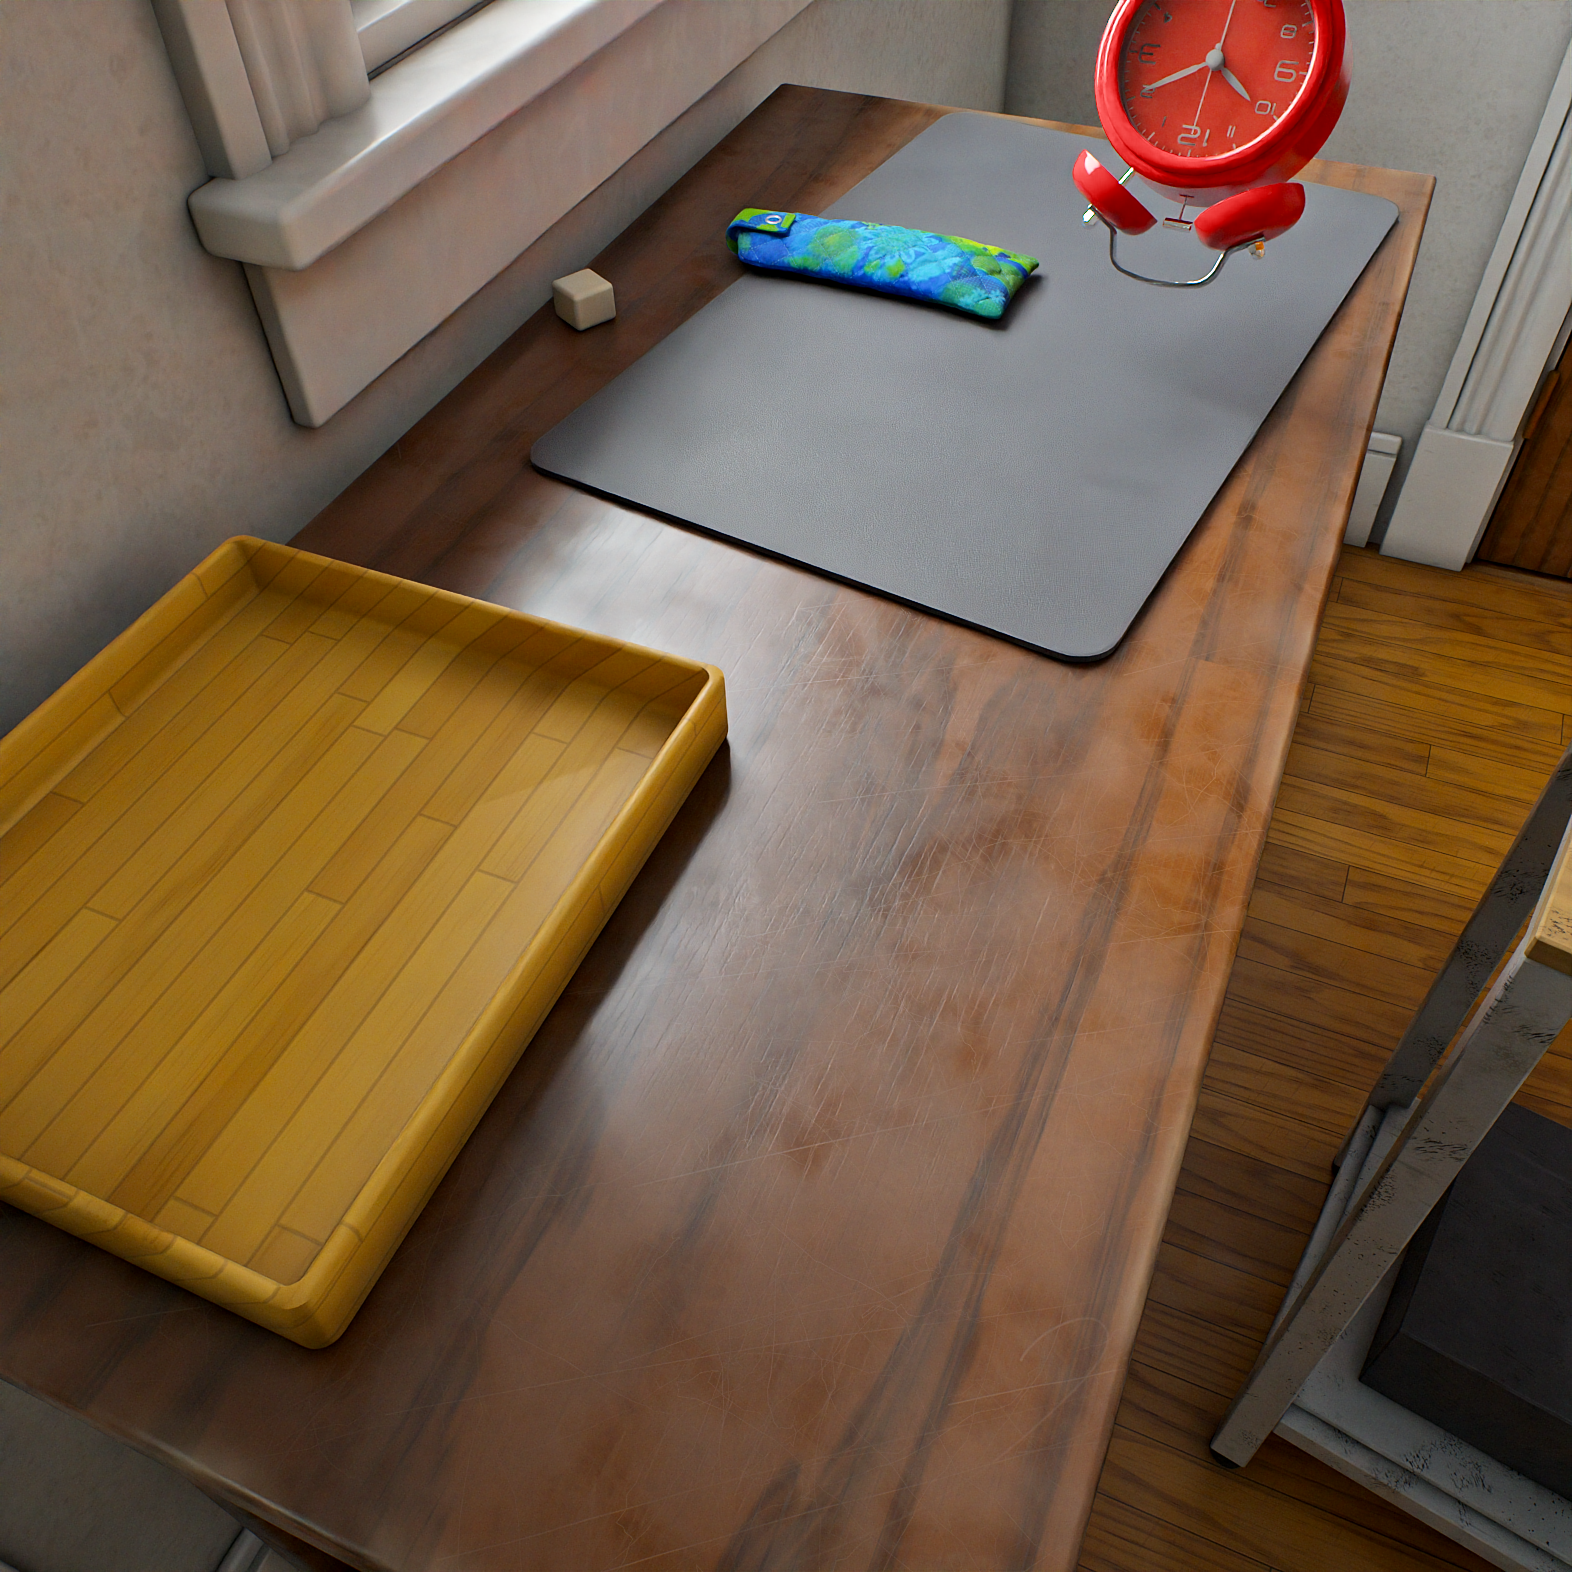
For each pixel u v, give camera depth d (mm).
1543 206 1529
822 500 667
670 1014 475
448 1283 413
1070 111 1679
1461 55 1477
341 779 547
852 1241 418
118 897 509
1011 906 503
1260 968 1440
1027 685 582
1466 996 1041
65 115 523
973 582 622
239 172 588
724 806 540
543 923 461
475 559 650
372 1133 441
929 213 870
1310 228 842
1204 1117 1325
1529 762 1627
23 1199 415
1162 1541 1079
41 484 560
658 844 528
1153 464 680
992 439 698
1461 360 1679
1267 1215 1257
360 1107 447
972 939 493
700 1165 437
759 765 554
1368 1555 1068
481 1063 435
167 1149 439
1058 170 907
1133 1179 430
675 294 817
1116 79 665
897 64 1324
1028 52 1652
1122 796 538
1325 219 850
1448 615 1807
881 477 679
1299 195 650
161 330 594
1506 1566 957
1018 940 493
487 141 740
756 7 984
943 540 643
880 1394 388
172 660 592
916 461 687
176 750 561
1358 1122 1208
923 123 973
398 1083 453
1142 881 509
